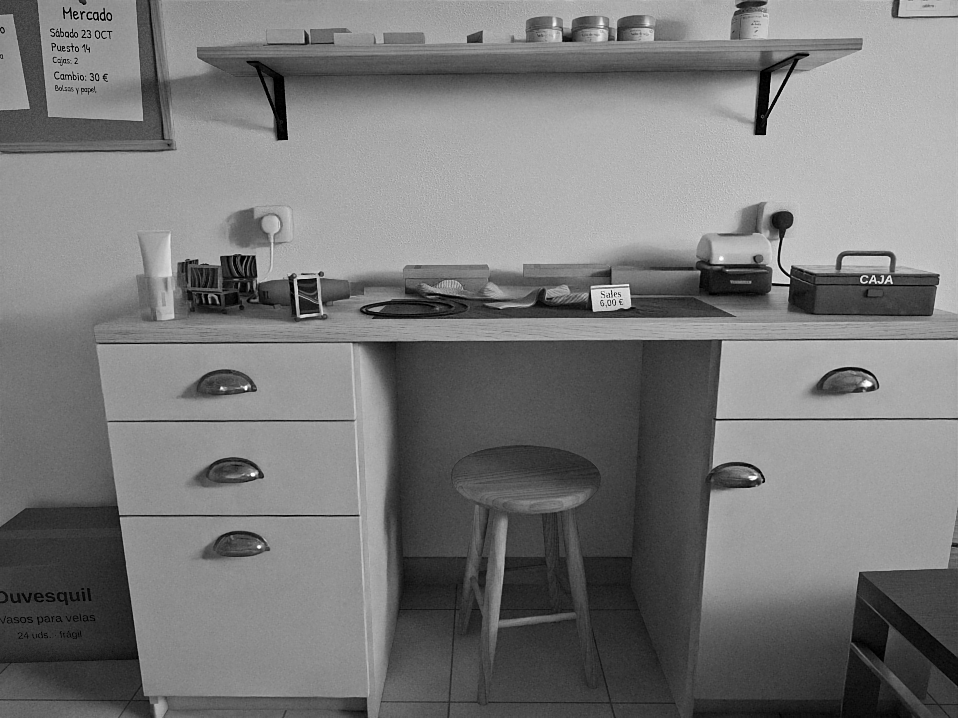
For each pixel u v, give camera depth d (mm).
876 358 1166
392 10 1546
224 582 1285
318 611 1296
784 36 1544
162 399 1204
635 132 1597
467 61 1425
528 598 1791
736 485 1194
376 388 1387
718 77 1566
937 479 1214
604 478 1796
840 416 1190
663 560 1504
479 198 1637
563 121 1594
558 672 1511
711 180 1619
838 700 1378
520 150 1611
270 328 1172
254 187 1641
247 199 1647
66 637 1545
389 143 1612
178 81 1589
